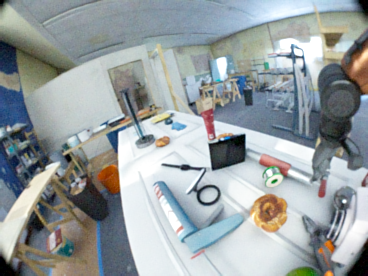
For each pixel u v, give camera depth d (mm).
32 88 1833
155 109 1859
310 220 142
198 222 288
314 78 2942
